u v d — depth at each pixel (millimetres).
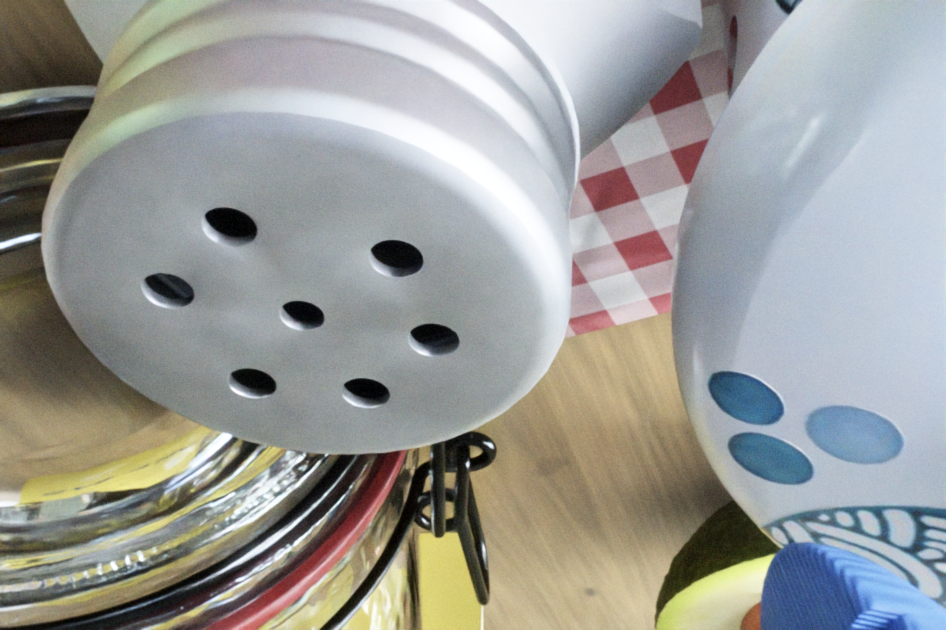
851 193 96
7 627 143
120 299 96
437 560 298
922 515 119
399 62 88
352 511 165
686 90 198
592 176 212
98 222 90
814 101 94
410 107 84
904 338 102
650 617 324
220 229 119
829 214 98
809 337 107
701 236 108
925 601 74
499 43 95
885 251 98
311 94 83
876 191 95
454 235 88
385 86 84
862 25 91
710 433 124
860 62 91
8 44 202
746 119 101
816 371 109
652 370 250
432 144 84
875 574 76
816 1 96
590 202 217
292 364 100
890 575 76
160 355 101
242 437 109
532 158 91
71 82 207
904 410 108
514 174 88
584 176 212
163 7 95
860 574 75
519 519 294
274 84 83
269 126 82
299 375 101
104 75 100
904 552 126
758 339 109
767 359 111
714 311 111
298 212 88
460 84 90
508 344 96
